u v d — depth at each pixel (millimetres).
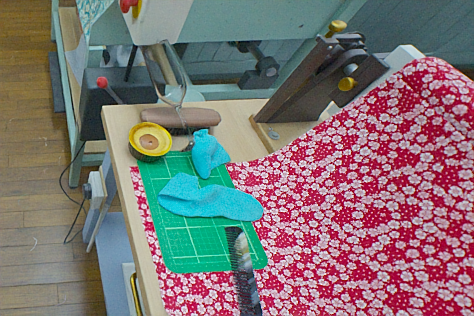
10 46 2114
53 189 1465
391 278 413
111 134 640
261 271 481
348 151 483
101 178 870
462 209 368
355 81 493
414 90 418
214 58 1763
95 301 1181
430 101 401
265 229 521
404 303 398
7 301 1178
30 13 2360
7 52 2075
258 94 1003
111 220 1143
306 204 515
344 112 493
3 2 2449
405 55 434
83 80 863
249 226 521
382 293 416
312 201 510
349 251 457
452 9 1601
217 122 612
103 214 950
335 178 492
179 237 509
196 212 530
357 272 442
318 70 550
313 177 518
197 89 983
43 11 2378
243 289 460
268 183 564
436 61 408
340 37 491
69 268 1252
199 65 1784
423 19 1640
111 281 1017
